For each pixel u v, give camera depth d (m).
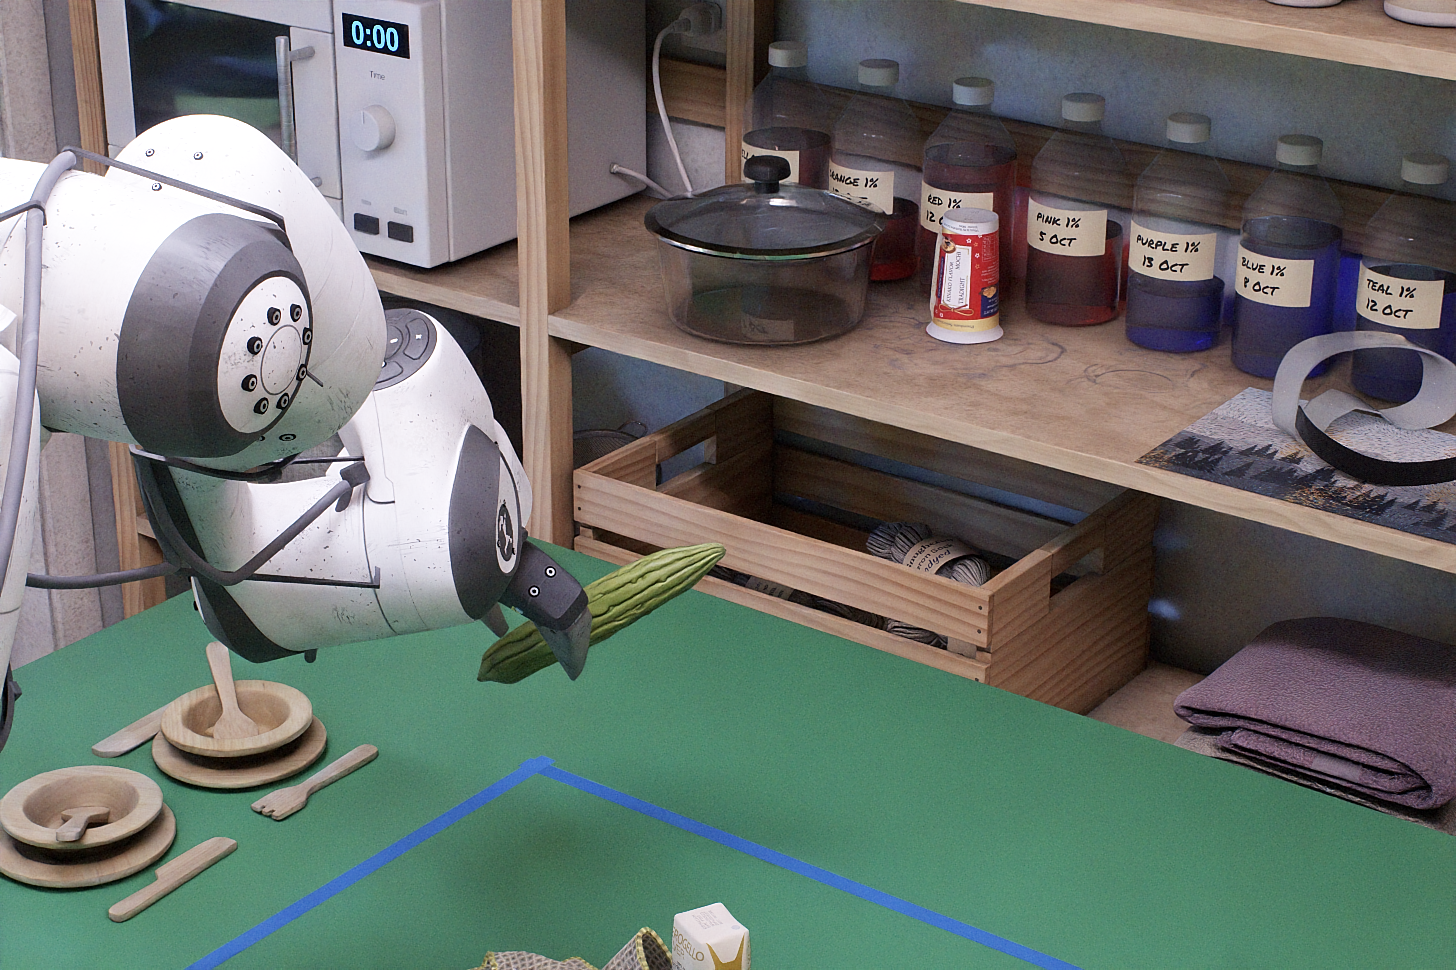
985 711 2.102
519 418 3.042
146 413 1.084
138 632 2.222
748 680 2.149
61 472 2.917
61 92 2.806
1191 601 2.578
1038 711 2.103
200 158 1.186
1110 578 2.468
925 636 2.563
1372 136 2.314
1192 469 2.115
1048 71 2.486
